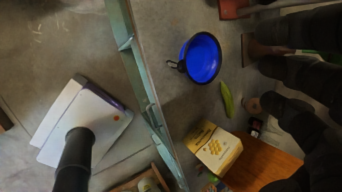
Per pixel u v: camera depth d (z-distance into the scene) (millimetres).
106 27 834
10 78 551
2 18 434
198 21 294
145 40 240
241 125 614
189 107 359
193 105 365
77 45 761
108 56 906
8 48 504
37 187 770
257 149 422
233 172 385
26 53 581
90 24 766
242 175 363
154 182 1334
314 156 53
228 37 371
